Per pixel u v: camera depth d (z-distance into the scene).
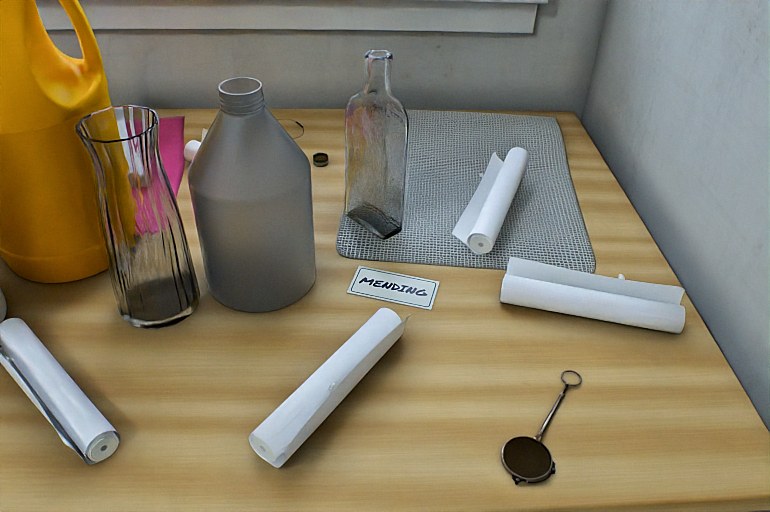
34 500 0.486
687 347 0.639
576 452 0.539
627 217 0.816
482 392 0.587
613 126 0.959
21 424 0.540
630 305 0.645
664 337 0.649
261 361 0.607
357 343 0.590
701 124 0.717
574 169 0.904
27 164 0.587
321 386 0.551
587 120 1.063
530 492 0.508
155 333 0.630
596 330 0.654
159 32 0.963
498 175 0.809
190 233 0.759
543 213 0.815
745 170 0.637
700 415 0.573
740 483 0.518
